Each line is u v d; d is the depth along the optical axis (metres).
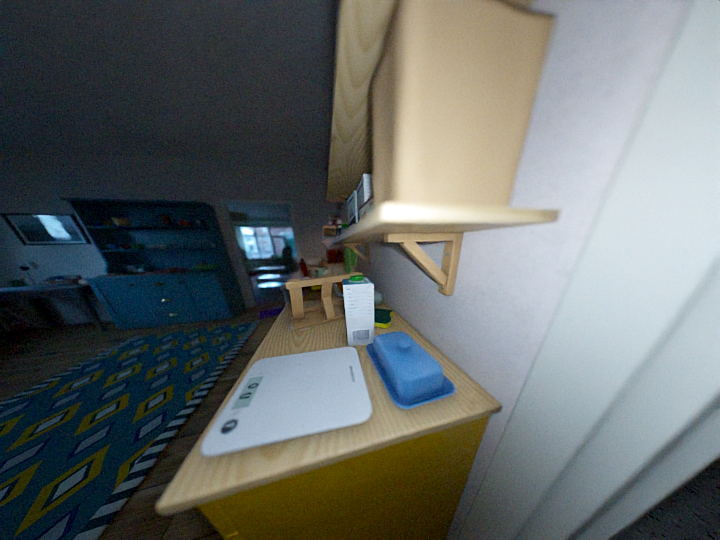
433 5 0.109
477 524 0.325
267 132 1.449
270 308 2.469
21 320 1.979
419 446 0.248
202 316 2.033
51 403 0.982
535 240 0.192
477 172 0.155
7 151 1.548
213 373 1.182
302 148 1.695
